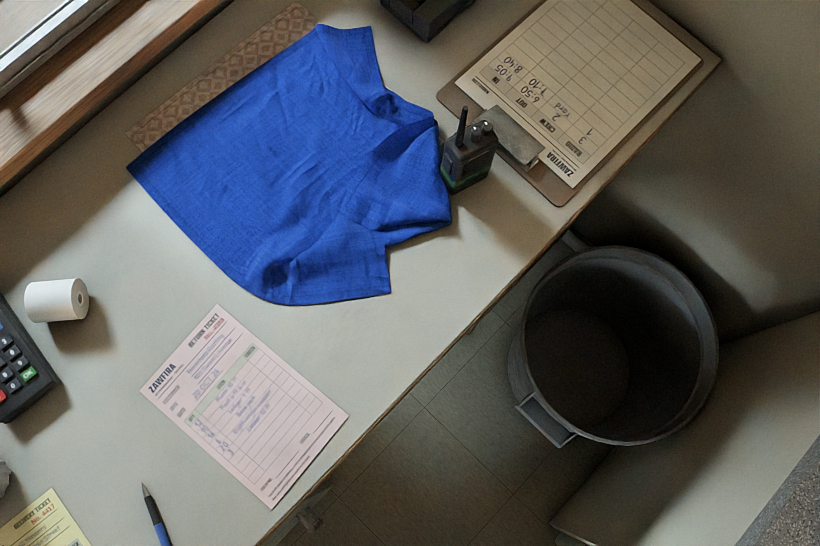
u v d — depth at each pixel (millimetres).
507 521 1662
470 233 883
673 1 959
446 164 823
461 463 1695
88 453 805
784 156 1019
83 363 832
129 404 820
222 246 870
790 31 849
